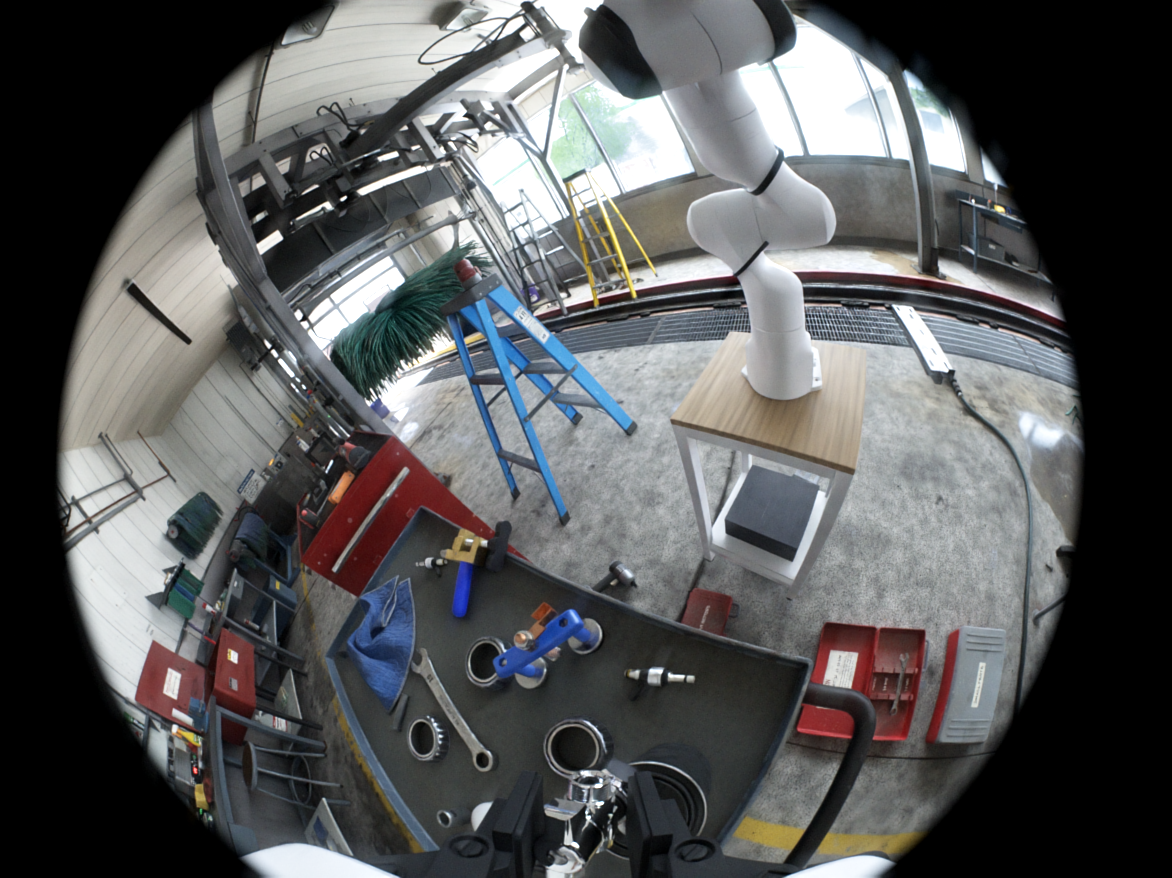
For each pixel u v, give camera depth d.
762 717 0.180
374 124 1.006
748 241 0.339
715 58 0.079
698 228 0.372
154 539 1.064
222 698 0.607
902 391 1.005
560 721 0.243
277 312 1.243
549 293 4.679
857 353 0.467
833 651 0.634
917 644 0.439
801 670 0.190
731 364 0.640
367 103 0.988
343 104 0.893
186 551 1.515
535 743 0.247
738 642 0.227
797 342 0.424
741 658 0.230
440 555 0.532
